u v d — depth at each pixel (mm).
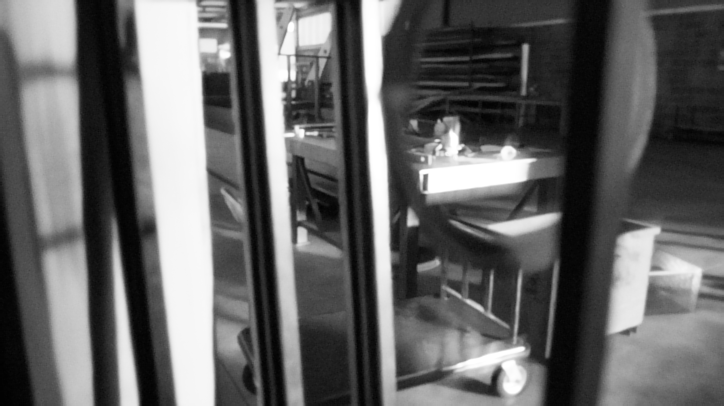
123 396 1387
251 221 1355
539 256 689
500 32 15850
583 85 550
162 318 1191
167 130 1312
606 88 527
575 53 554
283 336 1339
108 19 1118
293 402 1370
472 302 2479
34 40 1138
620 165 559
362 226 1467
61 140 1202
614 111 537
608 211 564
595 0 526
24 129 1162
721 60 11137
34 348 1259
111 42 1125
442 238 599
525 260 678
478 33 16180
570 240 587
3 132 1143
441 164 3051
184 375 1459
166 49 1273
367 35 1374
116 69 1135
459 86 17085
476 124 15441
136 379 1254
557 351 621
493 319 2328
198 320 1447
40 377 1278
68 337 1292
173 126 1317
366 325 1505
